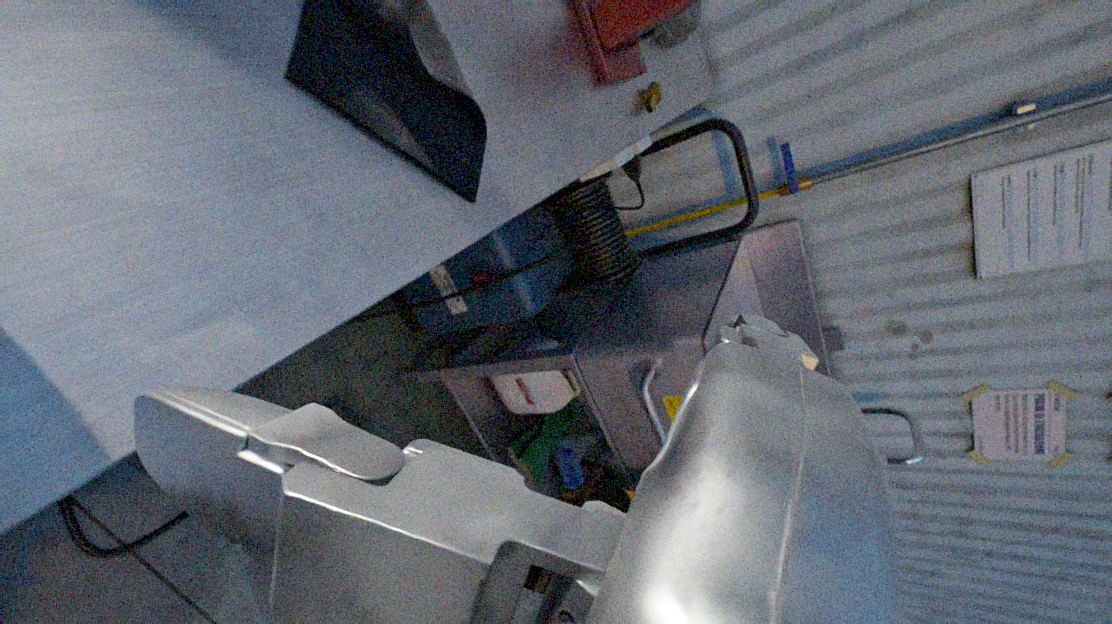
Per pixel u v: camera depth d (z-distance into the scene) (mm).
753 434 70
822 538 57
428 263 244
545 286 1013
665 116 618
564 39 407
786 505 60
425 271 242
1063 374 886
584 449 1564
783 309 1053
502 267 937
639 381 773
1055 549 1093
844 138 844
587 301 1342
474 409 1169
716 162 974
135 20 154
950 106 755
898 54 750
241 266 170
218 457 75
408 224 237
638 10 413
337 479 69
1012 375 928
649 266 1083
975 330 915
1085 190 731
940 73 744
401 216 234
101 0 147
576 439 1533
